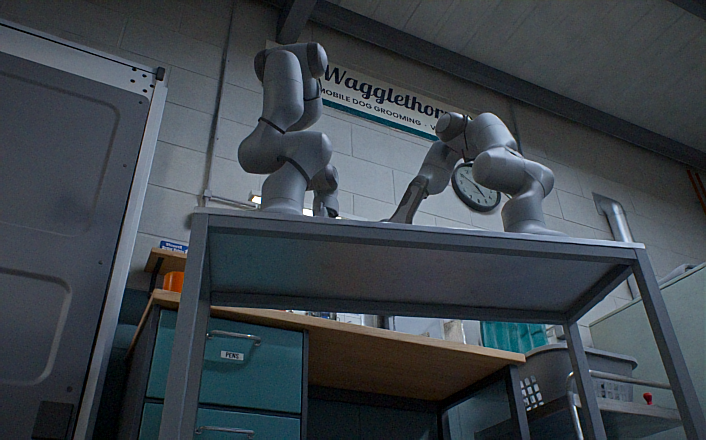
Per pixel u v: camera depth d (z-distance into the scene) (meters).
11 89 1.971
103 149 2.015
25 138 1.903
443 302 1.610
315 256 1.388
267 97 1.606
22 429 1.483
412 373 2.049
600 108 3.965
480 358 1.948
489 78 3.558
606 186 3.798
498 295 1.584
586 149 3.933
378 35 3.273
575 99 3.889
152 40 2.700
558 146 3.791
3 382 1.519
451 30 3.404
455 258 1.414
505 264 1.445
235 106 2.718
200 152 2.495
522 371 2.200
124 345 1.945
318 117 1.885
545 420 2.006
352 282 1.500
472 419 2.406
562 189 3.557
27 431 1.486
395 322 2.388
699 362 2.346
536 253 1.347
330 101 3.011
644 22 3.396
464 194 3.063
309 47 1.711
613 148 4.100
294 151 1.536
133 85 2.218
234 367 1.557
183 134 2.502
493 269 1.464
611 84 3.787
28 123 1.935
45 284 1.699
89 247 1.805
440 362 1.969
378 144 3.024
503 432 2.135
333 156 2.834
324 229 1.265
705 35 3.485
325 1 3.207
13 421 1.483
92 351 1.662
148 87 2.246
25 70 2.021
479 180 1.670
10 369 1.548
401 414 2.272
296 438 1.532
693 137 4.238
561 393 2.064
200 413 1.457
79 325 1.675
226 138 2.595
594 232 3.475
